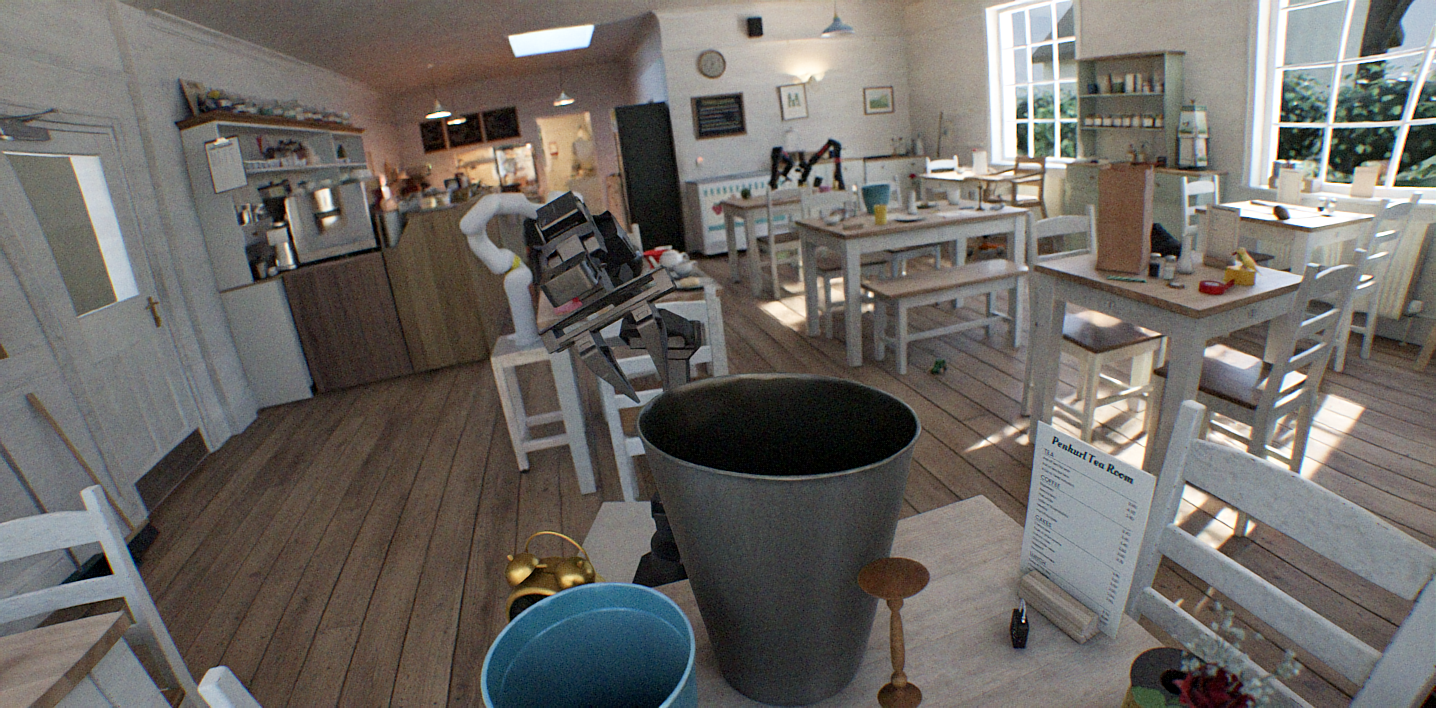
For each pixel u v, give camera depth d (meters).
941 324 3.823
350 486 2.652
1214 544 1.600
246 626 1.737
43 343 1.993
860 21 6.861
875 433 0.589
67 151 2.218
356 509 2.451
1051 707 0.519
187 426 2.975
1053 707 0.518
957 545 0.776
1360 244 2.526
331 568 2.048
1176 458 0.755
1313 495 0.568
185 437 2.932
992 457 2.292
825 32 4.997
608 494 2.392
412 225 3.853
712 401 0.657
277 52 4.545
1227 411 1.591
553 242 0.601
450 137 9.339
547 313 2.223
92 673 0.689
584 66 9.469
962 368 3.132
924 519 0.839
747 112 6.896
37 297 1.970
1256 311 1.598
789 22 6.674
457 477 2.646
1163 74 3.779
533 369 3.924
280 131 4.476
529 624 0.524
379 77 6.995
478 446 2.927
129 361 2.533
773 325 4.194
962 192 5.176
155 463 2.614
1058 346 2.157
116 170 2.542
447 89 9.071
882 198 3.515
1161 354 2.140
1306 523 0.576
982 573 0.718
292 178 4.917
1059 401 2.313
